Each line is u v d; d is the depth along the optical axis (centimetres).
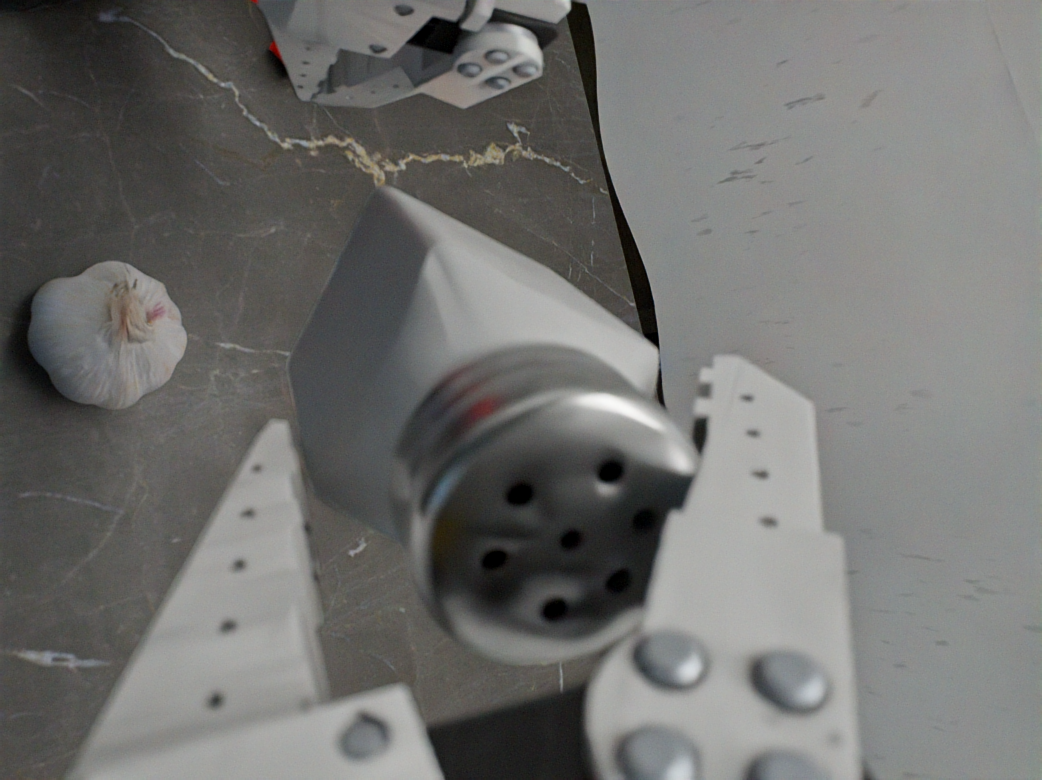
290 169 39.2
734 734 7.1
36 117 32.4
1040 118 38.2
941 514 46.9
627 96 51.9
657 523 11.6
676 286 54.4
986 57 38.5
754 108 46.3
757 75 45.8
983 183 40.8
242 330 37.2
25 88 32.2
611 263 53.4
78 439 32.6
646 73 50.9
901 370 45.0
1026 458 42.1
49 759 31.2
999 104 38.9
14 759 30.5
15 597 30.8
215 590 10.1
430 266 13.3
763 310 50.5
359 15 20.5
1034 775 47.0
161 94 35.5
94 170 33.6
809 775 6.6
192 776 7.3
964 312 42.7
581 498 11.1
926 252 43.6
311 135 40.1
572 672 48.8
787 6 44.4
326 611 38.9
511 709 8.2
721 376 13.8
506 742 7.9
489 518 10.8
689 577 8.5
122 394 30.6
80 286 30.0
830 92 43.4
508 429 10.4
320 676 10.6
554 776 7.6
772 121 45.9
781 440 12.2
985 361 42.1
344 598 39.6
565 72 51.8
